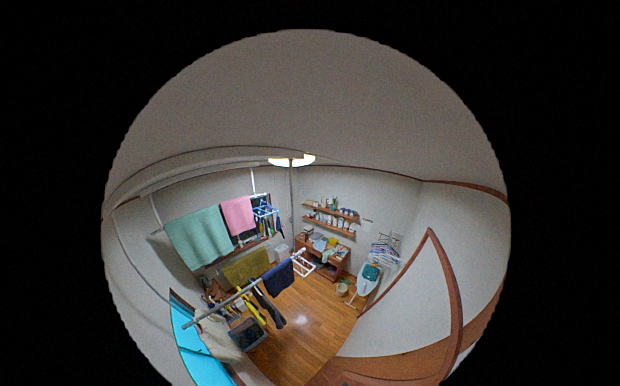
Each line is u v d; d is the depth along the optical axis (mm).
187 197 984
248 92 73
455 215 282
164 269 551
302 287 2249
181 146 150
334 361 795
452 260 246
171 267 706
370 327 834
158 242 587
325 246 2275
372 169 1365
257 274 2162
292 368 882
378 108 100
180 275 841
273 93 89
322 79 60
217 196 1331
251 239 2040
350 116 158
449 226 333
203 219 798
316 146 491
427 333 172
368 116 139
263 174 1778
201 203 1174
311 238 2406
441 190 463
